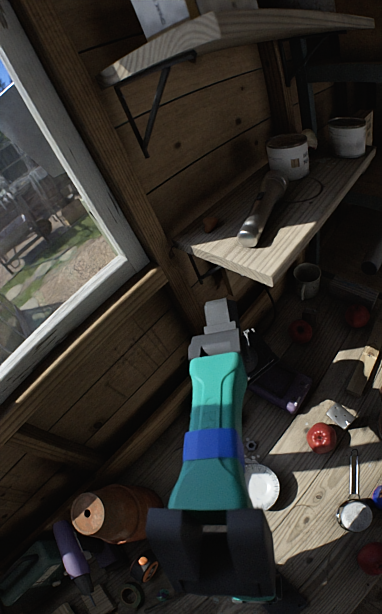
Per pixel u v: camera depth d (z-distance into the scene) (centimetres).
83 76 23.7
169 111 37.7
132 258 43.8
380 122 66.4
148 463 59.9
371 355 57.1
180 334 63.5
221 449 20.6
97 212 36.4
